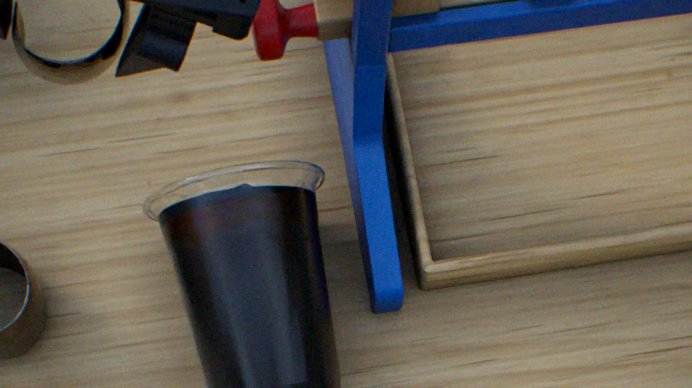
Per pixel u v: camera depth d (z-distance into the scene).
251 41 0.803
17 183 0.771
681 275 0.788
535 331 0.773
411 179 0.752
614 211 0.788
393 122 0.766
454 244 0.775
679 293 0.785
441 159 0.787
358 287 0.771
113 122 0.784
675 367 0.774
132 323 0.757
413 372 0.762
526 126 0.796
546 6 0.656
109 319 0.756
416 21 0.649
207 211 0.687
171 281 0.764
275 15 0.640
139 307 0.759
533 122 0.797
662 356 0.775
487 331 0.771
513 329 0.772
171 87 0.792
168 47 0.595
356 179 0.738
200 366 0.754
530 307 0.776
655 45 0.815
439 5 0.644
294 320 0.690
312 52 0.804
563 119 0.799
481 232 0.778
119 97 0.788
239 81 0.796
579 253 0.757
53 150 0.777
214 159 0.783
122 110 0.786
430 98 0.796
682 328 0.780
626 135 0.800
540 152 0.793
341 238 0.778
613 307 0.780
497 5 0.654
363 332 0.765
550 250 0.748
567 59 0.809
